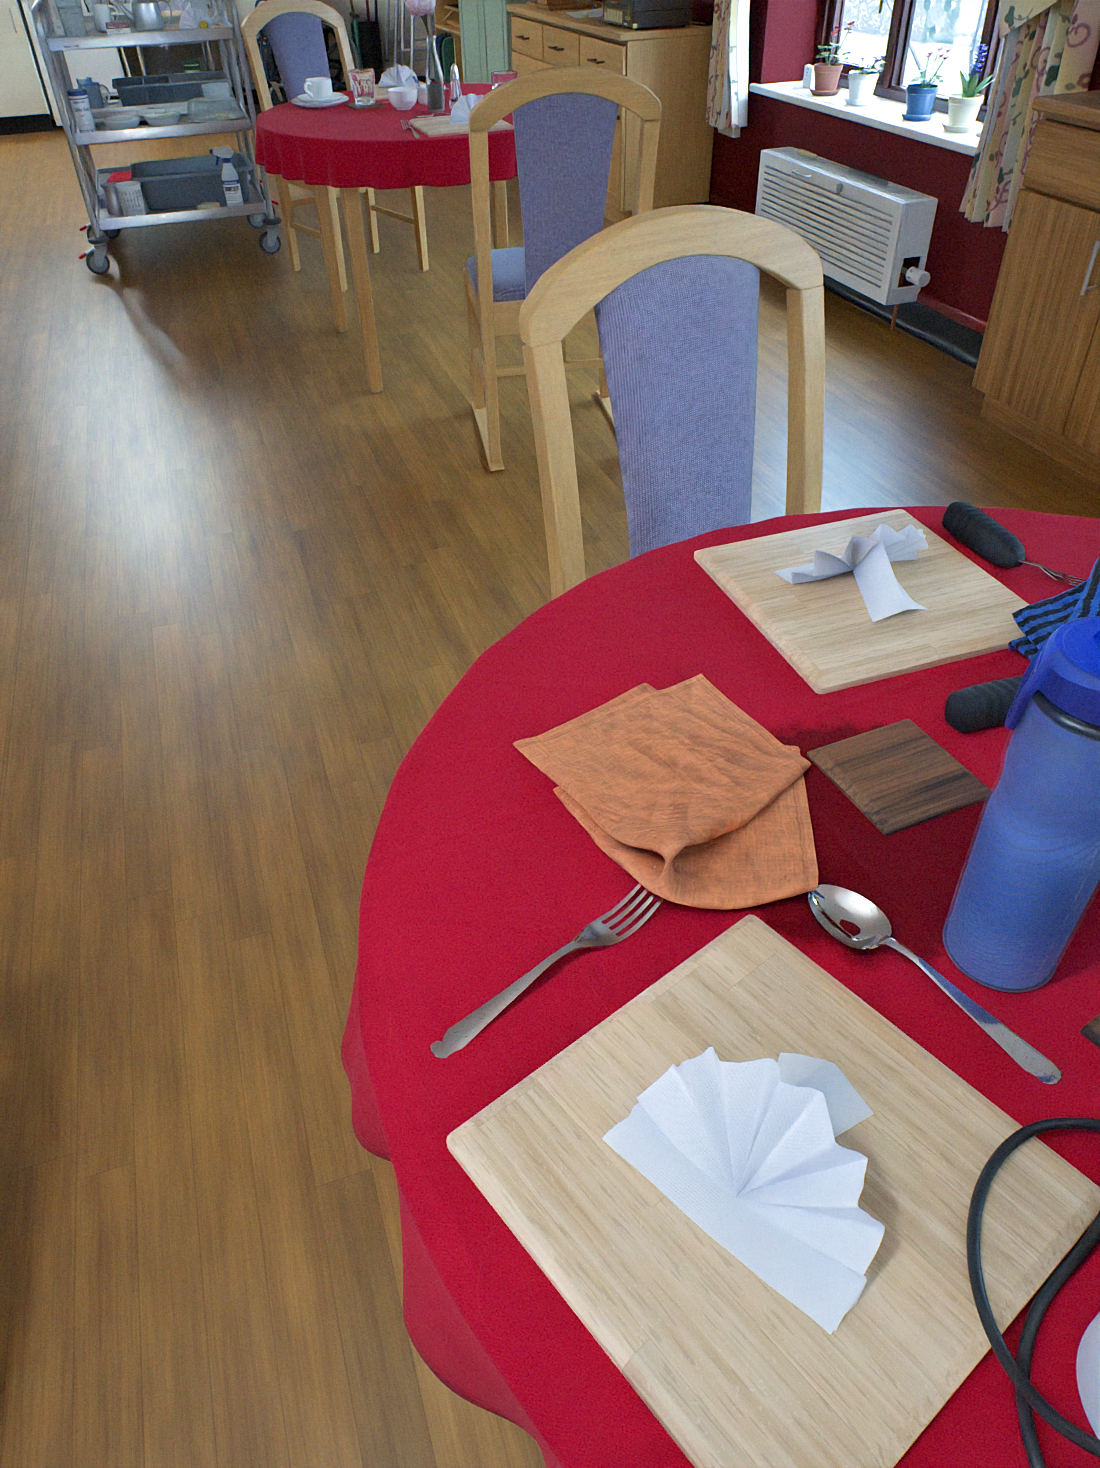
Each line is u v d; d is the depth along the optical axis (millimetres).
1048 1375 475
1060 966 652
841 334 3735
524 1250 525
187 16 4254
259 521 2742
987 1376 476
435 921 694
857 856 729
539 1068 597
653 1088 559
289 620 2364
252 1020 1527
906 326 3754
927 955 661
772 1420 454
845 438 3046
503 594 2426
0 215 5512
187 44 7858
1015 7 2787
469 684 899
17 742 2047
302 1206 1308
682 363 1321
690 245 1284
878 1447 445
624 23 4464
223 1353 1179
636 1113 565
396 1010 639
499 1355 489
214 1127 1396
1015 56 2872
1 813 1889
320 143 2925
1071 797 531
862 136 3766
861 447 2995
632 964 662
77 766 1986
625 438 1346
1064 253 2632
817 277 1386
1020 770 550
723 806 744
